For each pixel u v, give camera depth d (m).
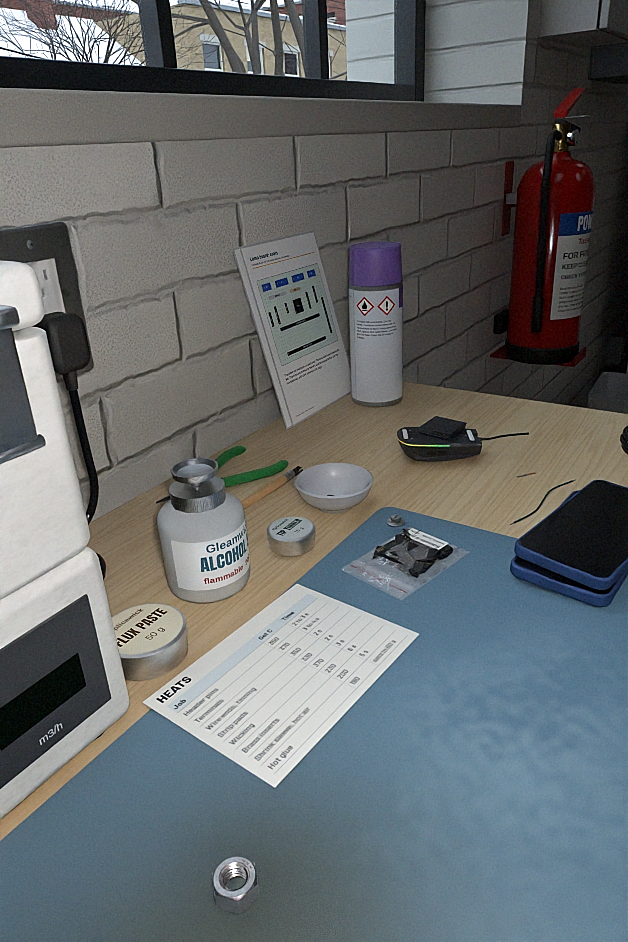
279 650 0.450
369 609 0.485
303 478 0.634
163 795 0.354
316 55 1.160
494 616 0.471
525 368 1.743
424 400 0.872
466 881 0.304
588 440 0.733
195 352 0.734
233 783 0.358
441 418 0.725
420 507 0.620
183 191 0.675
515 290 1.407
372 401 0.854
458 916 0.291
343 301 0.960
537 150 1.497
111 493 0.675
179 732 0.391
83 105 0.564
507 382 1.644
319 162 0.850
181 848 0.326
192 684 0.425
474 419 0.805
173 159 0.656
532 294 1.374
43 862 0.323
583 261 1.349
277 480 0.667
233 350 0.785
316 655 0.443
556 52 1.474
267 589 0.517
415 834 0.326
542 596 0.488
